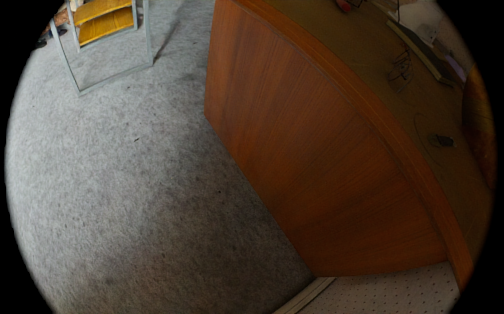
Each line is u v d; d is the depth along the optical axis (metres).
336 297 0.551
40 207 0.632
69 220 0.663
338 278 0.682
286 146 0.467
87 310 0.522
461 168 0.206
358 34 0.290
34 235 0.567
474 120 0.225
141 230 0.738
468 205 0.178
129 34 1.239
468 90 0.221
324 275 0.568
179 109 1.015
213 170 0.913
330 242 0.476
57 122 0.828
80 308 0.514
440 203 0.175
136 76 1.062
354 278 0.591
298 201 0.522
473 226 0.165
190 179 0.874
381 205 0.308
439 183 0.175
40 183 0.676
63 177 0.729
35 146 0.736
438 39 0.816
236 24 0.404
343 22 0.300
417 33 0.459
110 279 0.618
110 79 0.997
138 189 0.805
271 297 0.726
